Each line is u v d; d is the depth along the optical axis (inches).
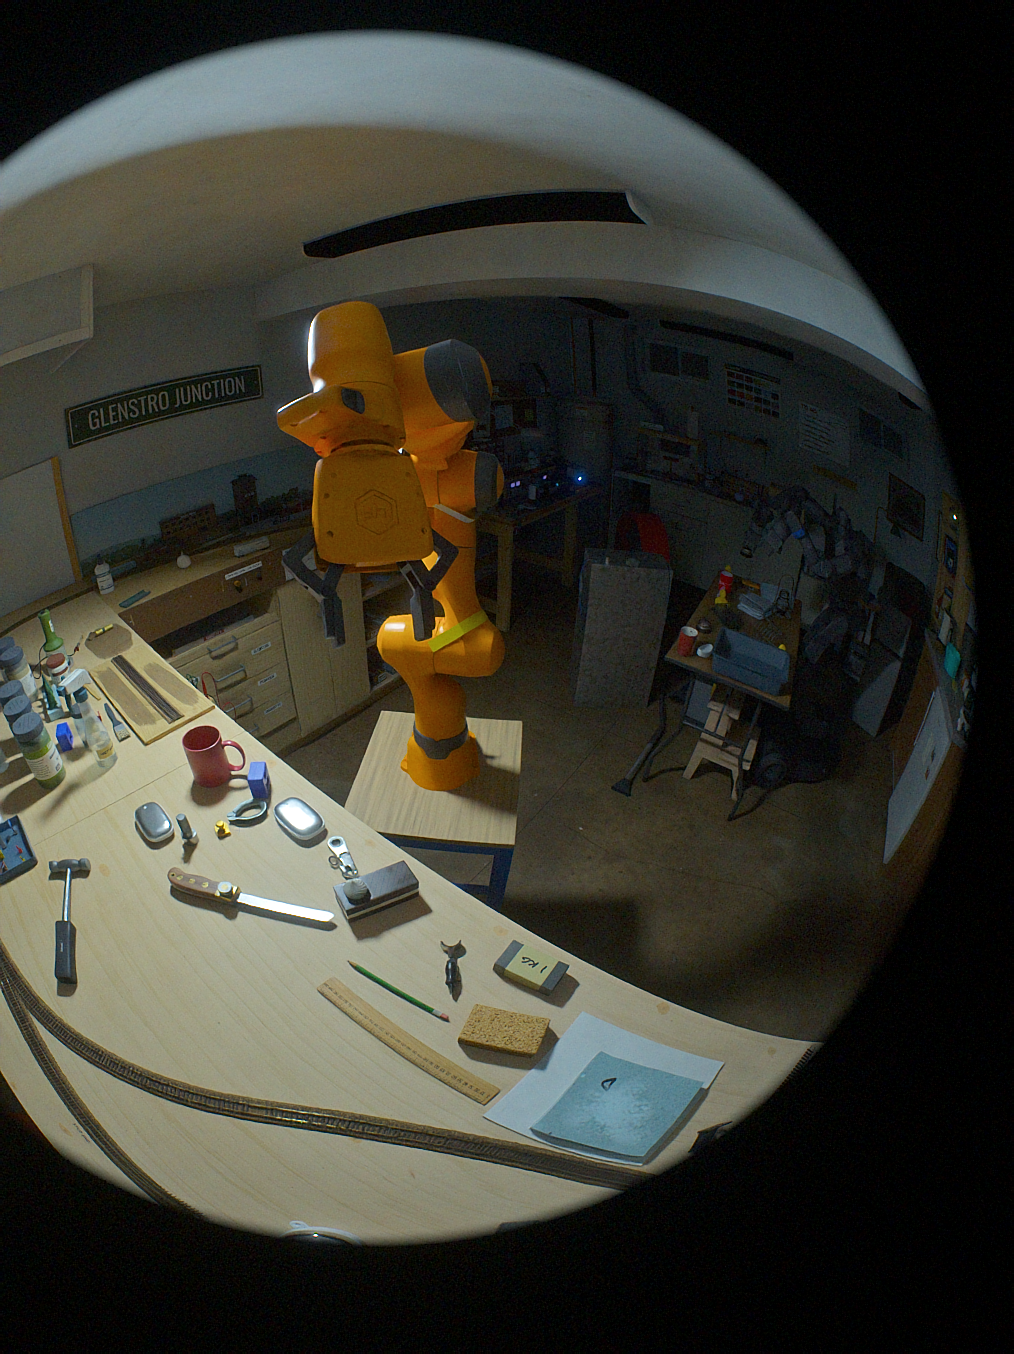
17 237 21.92
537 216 37.41
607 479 172.20
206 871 32.33
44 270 35.27
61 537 78.80
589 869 74.01
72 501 78.93
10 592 74.13
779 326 36.23
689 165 15.29
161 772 41.26
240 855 33.70
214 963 25.80
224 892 29.25
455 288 64.70
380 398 17.82
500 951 25.93
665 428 146.80
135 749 43.89
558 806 87.24
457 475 35.33
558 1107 14.93
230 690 87.82
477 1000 23.13
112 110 8.76
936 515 65.30
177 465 91.72
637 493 162.90
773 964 45.08
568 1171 10.33
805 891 54.35
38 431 69.24
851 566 54.34
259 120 17.49
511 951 24.88
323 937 27.83
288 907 29.30
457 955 26.08
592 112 12.88
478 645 39.63
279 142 22.27
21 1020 17.85
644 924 62.12
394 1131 15.47
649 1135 10.48
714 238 30.05
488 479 34.93
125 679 53.41
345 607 100.82
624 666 104.32
